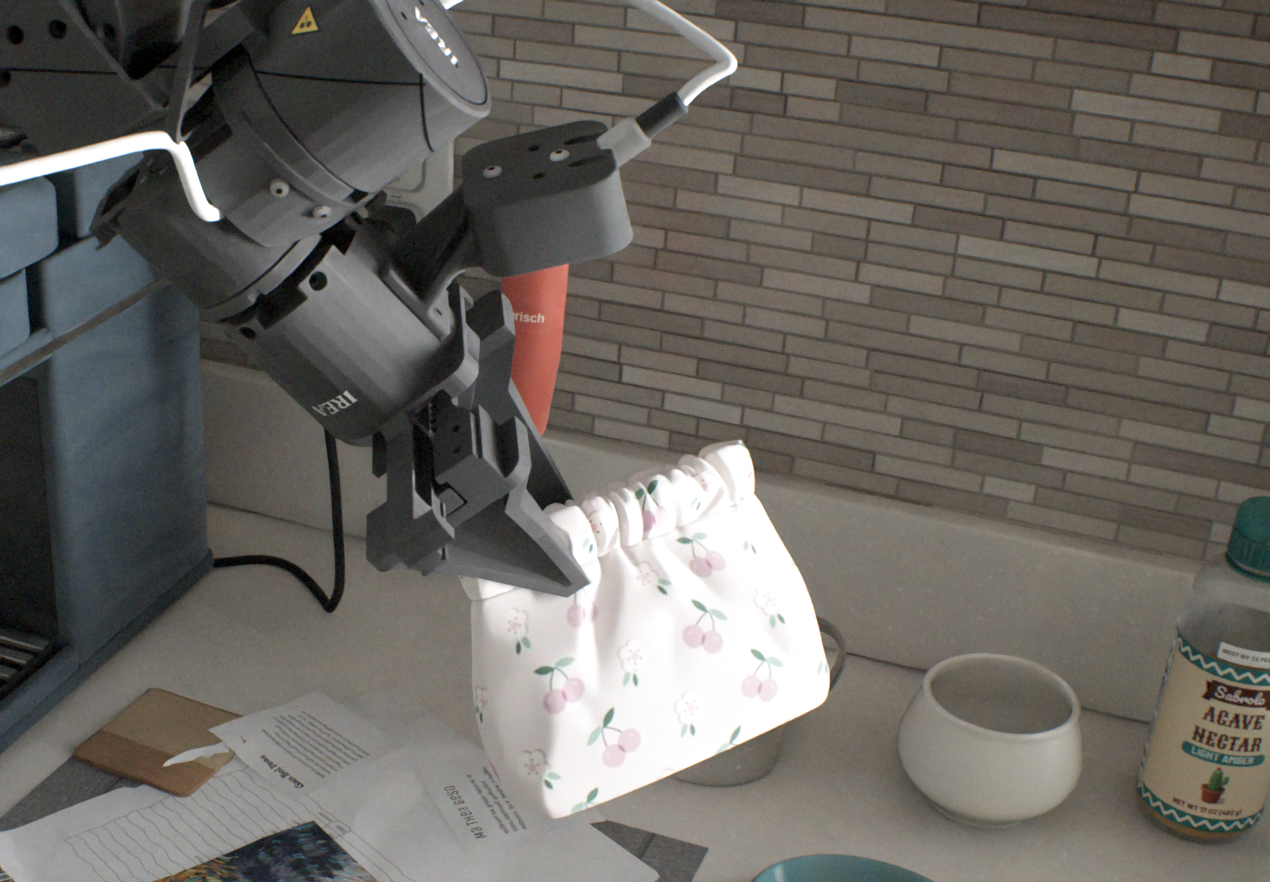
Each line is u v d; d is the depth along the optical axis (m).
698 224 0.956
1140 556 0.914
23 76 0.484
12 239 0.817
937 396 0.935
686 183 0.951
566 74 0.955
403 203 1.026
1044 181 0.862
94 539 0.943
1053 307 0.886
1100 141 0.842
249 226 0.499
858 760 0.911
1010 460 0.931
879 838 0.850
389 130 0.480
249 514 1.162
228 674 0.982
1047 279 0.881
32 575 0.940
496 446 0.532
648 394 1.014
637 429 1.026
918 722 0.852
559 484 0.618
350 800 0.874
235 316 0.530
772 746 0.893
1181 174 0.830
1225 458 0.878
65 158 0.454
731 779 0.887
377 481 1.106
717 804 0.876
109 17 0.479
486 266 0.522
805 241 0.934
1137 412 0.888
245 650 1.006
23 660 0.927
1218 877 0.818
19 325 0.838
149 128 0.928
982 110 0.862
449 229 0.533
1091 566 0.919
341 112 0.476
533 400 0.899
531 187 0.509
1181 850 0.838
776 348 0.965
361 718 0.941
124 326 0.929
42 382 0.882
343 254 0.523
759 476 0.998
